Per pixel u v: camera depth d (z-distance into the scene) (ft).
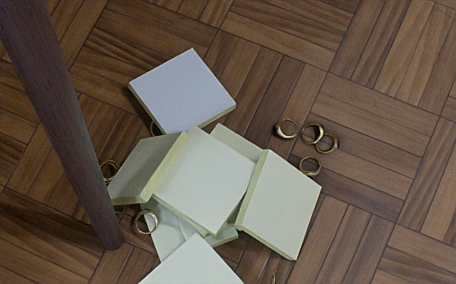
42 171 3.357
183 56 3.453
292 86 3.439
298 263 3.210
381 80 3.436
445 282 3.168
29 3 1.983
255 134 3.379
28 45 2.094
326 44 3.493
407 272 3.186
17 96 3.462
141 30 3.539
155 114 3.340
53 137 2.497
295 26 3.523
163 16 3.556
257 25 3.530
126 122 3.412
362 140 3.357
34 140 3.399
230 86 3.447
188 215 3.111
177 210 3.128
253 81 3.451
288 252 3.169
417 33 3.497
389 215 3.258
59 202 3.314
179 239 3.219
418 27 3.506
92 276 3.218
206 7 3.563
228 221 3.176
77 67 3.495
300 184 3.216
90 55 3.510
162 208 3.260
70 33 3.545
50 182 3.341
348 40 3.496
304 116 3.397
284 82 3.445
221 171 3.160
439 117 3.378
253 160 3.241
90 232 3.273
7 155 3.383
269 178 3.132
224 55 3.491
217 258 3.145
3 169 3.364
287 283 3.188
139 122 3.410
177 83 3.402
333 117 3.391
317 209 3.275
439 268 3.186
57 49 2.196
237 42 3.508
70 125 2.450
